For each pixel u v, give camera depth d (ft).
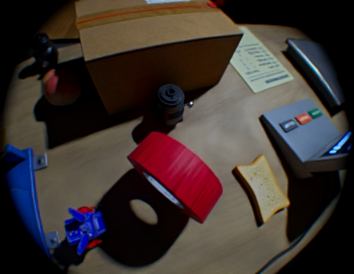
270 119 1.202
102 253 0.760
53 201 0.825
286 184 1.063
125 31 0.774
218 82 1.349
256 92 1.385
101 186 0.904
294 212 0.984
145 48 0.746
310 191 1.064
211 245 0.849
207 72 1.148
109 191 0.899
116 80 0.843
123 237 0.810
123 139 1.042
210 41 0.880
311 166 0.937
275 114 1.239
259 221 0.931
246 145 1.150
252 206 0.971
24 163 0.844
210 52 0.966
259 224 0.928
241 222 0.922
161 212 0.891
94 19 0.793
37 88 1.115
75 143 0.986
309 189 1.070
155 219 0.872
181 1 0.998
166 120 0.987
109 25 0.783
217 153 1.092
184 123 1.156
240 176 1.026
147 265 0.767
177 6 0.954
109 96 0.927
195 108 1.226
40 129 0.987
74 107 1.090
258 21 7.816
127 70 0.816
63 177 0.889
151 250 0.802
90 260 0.734
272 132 1.188
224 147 1.119
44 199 0.820
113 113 1.091
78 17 0.793
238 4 4.925
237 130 1.194
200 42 0.857
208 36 0.846
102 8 0.856
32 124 0.992
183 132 1.124
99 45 0.707
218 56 1.034
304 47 1.646
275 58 1.674
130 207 0.880
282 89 1.475
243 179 1.008
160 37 0.784
